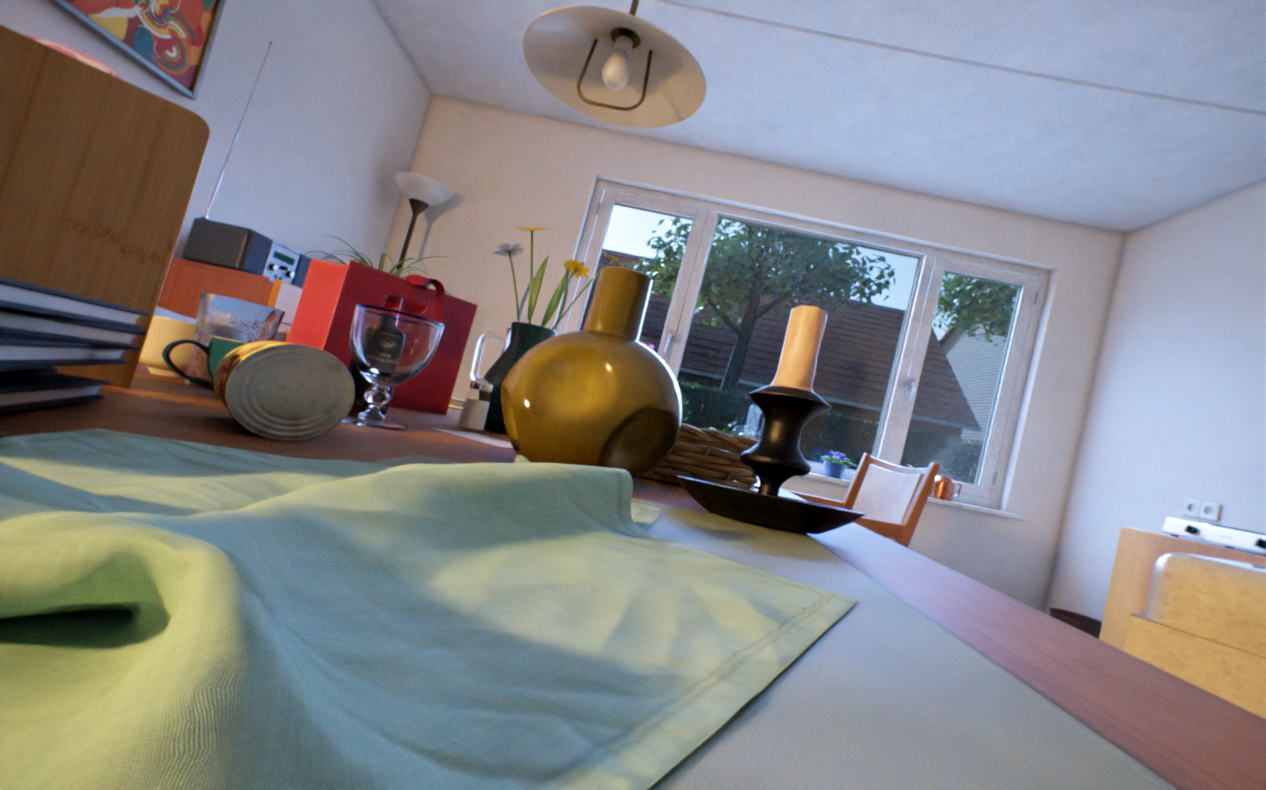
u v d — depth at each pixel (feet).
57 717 0.253
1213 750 0.564
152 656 0.238
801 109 8.916
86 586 0.281
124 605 0.344
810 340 1.506
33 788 0.197
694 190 10.742
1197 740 0.581
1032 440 10.563
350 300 2.992
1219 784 0.491
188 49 5.764
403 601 0.467
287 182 7.650
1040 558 10.436
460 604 0.488
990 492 10.739
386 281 3.134
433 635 0.417
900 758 0.384
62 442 0.849
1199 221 9.398
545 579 0.606
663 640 0.496
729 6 7.112
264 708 0.226
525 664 0.399
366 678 0.336
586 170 10.732
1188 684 0.784
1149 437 9.186
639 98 4.473
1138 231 10.561
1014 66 7.192
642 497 1.567
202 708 0.215
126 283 1.666
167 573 0.281
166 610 0.303
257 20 6.595
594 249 10.877
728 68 8.285
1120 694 0.673
